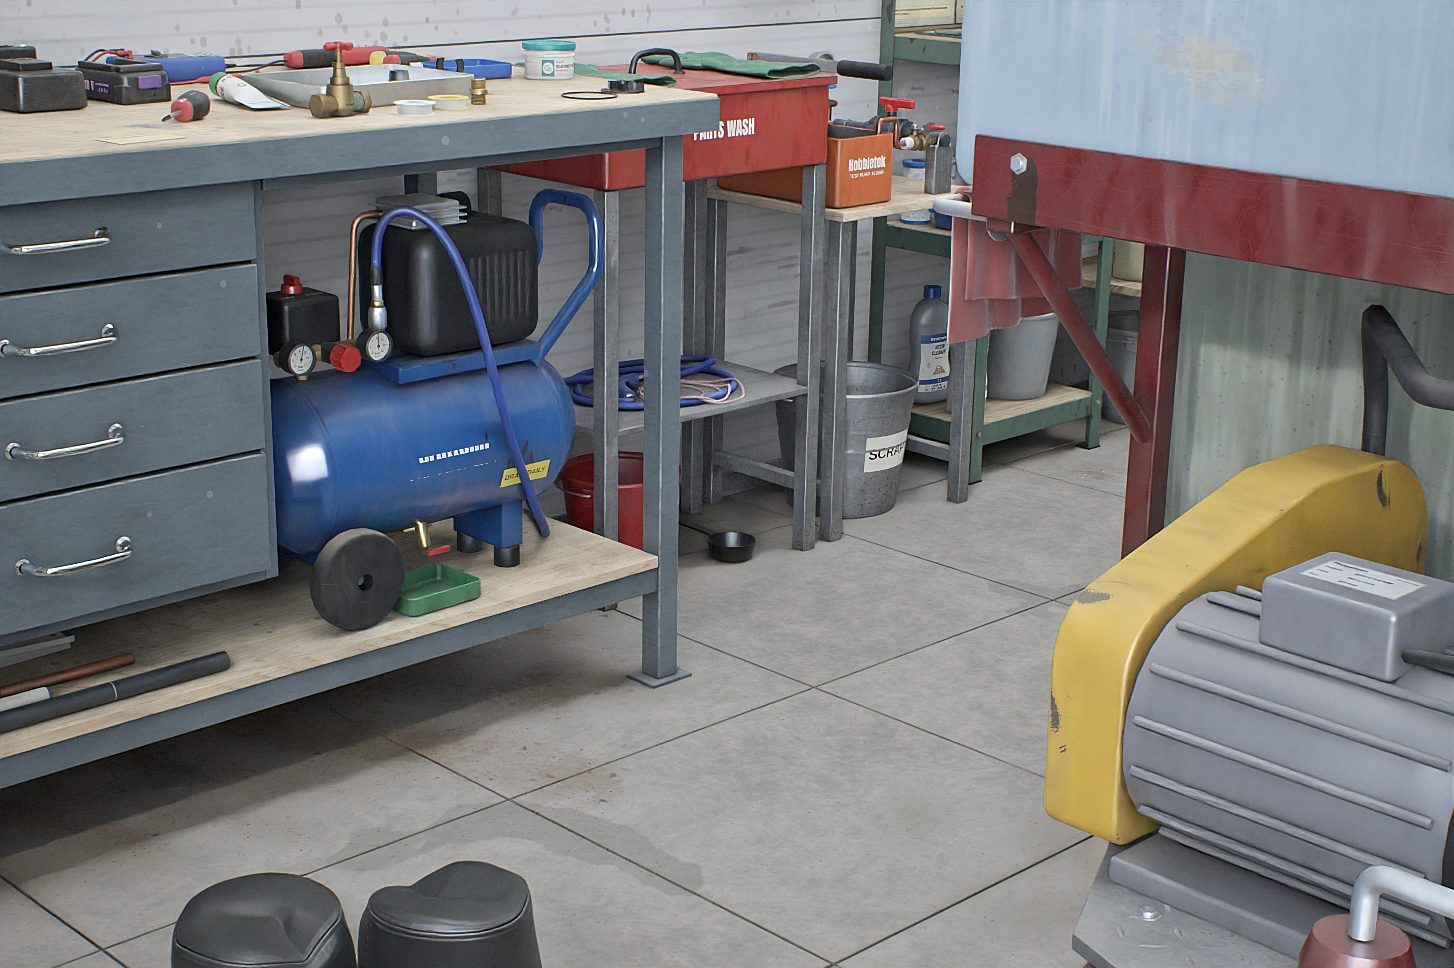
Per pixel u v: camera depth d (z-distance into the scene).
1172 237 1.707
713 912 2.599
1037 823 2.853
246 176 2.544
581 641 3.467
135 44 3.173
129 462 2.556
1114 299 5.080
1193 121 1.681
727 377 3.864
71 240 2.441
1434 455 1.949
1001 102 1.812
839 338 3.874
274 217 3.404
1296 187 1.620
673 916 2.587
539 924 2.562
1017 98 1.799
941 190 4.015
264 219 3.392
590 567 3.182
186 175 2.488
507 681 3.297
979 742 3.107
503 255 3.008
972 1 1.816
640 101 2.960
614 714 3.180
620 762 3.015
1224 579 1.562
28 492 2.472
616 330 3.477
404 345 2.981
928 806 2.896
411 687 3.267
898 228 4.370
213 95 2.918
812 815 2.863
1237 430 2.094
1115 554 3.947
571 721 3.152
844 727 3.150
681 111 3.012
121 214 2.478
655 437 3.194
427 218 2.878
